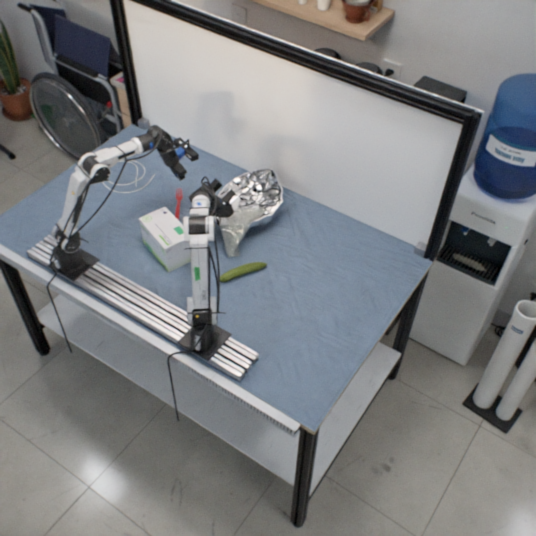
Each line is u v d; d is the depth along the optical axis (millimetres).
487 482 2737
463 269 2695
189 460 2772
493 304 2788
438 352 3134
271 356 2138
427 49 2597
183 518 2611
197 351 2102
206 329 2052
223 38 2390
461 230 2593
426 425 2904
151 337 2185
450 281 2787
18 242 2466
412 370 3096
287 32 2947
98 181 2142
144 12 2542
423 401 2985
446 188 2186
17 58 4409
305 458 2140
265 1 2614
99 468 2745
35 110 3976
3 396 2968
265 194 2629
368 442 2843
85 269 2332
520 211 2413
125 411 2923
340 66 2152
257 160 2701
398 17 2586
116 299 2256
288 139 2521
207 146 2832
